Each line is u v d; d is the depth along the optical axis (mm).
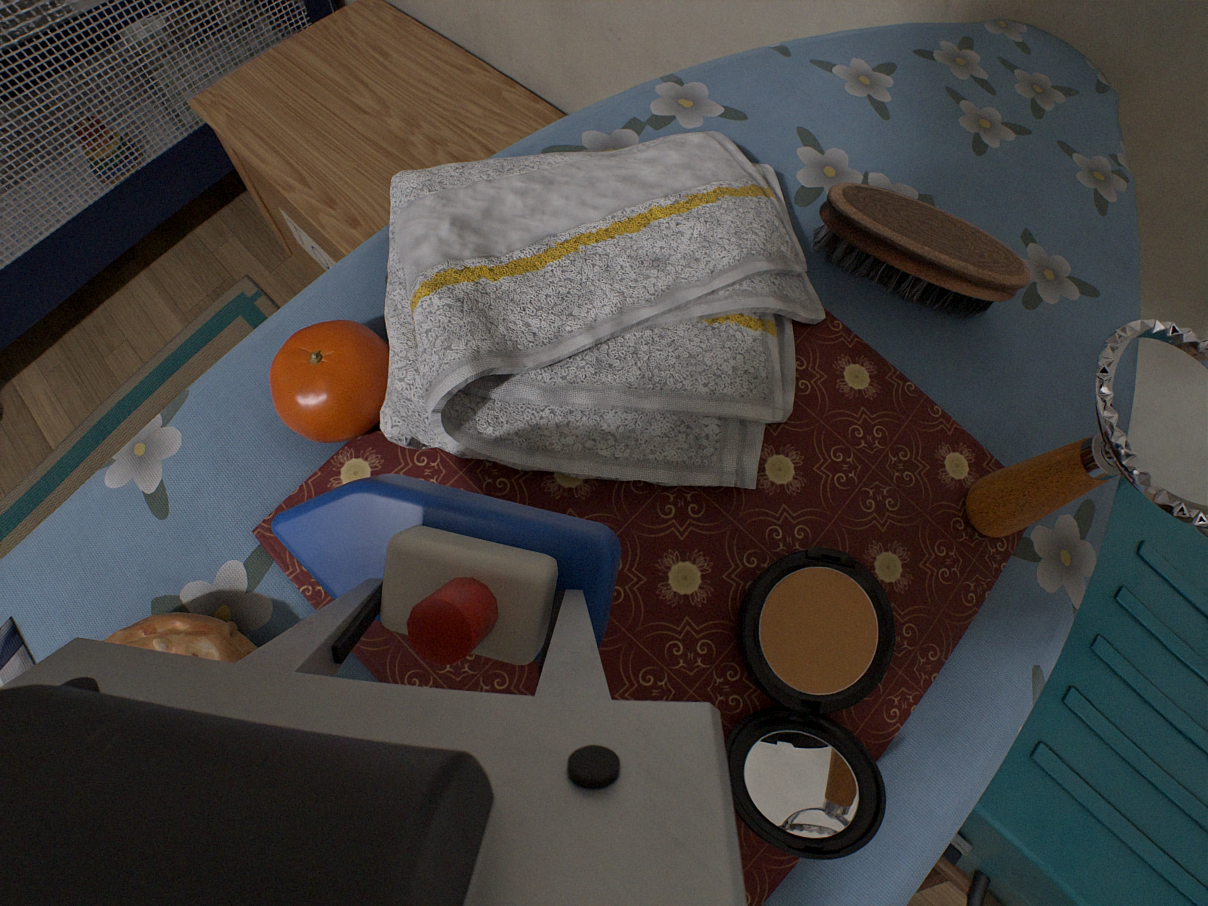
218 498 250
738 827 214
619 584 244
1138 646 446
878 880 211
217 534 245
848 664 224
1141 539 480
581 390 244
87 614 229
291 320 280
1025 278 265
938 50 384
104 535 241
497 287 244
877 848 216
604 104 339
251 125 918
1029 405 287
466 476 256
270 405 266
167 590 235
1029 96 375
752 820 185
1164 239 461
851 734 220
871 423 274
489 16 914
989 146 352
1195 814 398
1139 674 434
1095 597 460
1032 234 328
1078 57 398
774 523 256
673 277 255
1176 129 405
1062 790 405
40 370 1217
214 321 1275
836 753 215
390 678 227
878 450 269
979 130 356
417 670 229
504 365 224
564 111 975
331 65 972
